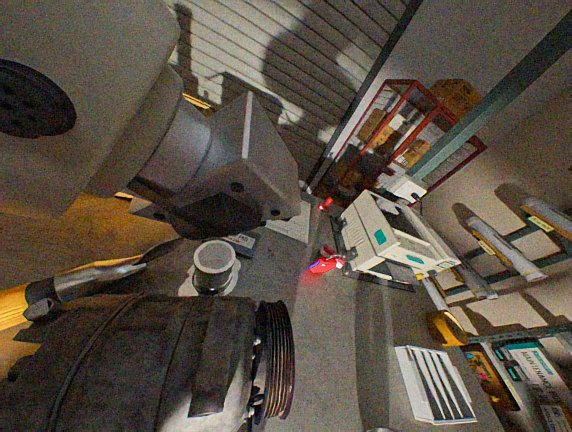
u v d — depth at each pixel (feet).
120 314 0.375
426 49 3.651
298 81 4.114
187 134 0.187
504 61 3.695
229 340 0.363
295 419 0.643
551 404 2.522
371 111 4.688
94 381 0.285
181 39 3.520
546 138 4.139
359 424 0.718
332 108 4.532
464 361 1.284
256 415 0.435
